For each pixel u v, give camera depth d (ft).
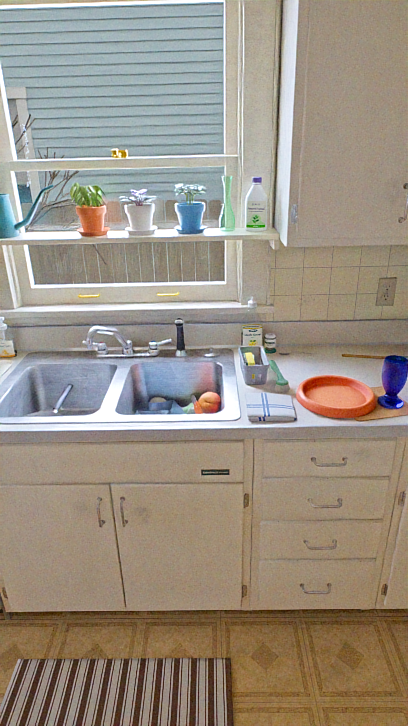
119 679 5.249
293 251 5.811
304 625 5.823
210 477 4.803
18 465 4.763
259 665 5.385
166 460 4.720
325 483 4.821
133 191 5.245
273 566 5.313
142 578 5.411
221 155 5.662
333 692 5.100
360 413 4.568
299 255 5.831
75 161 5.549
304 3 3.962
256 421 4.560
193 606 5.597
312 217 4.645
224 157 5.516
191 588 5.471
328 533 5.102
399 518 5.056
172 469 4.766
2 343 5.996
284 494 4.885
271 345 6.036
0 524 5.091
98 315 6.050
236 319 6.152
